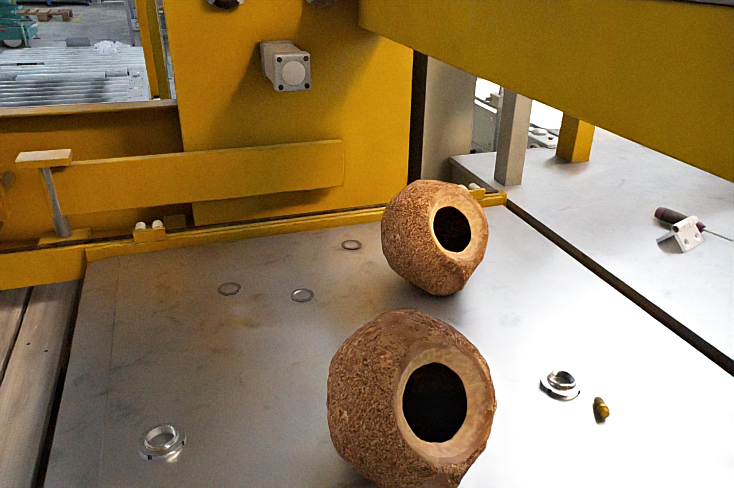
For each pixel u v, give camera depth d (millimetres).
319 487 677
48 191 1134
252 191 1265
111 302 1015
